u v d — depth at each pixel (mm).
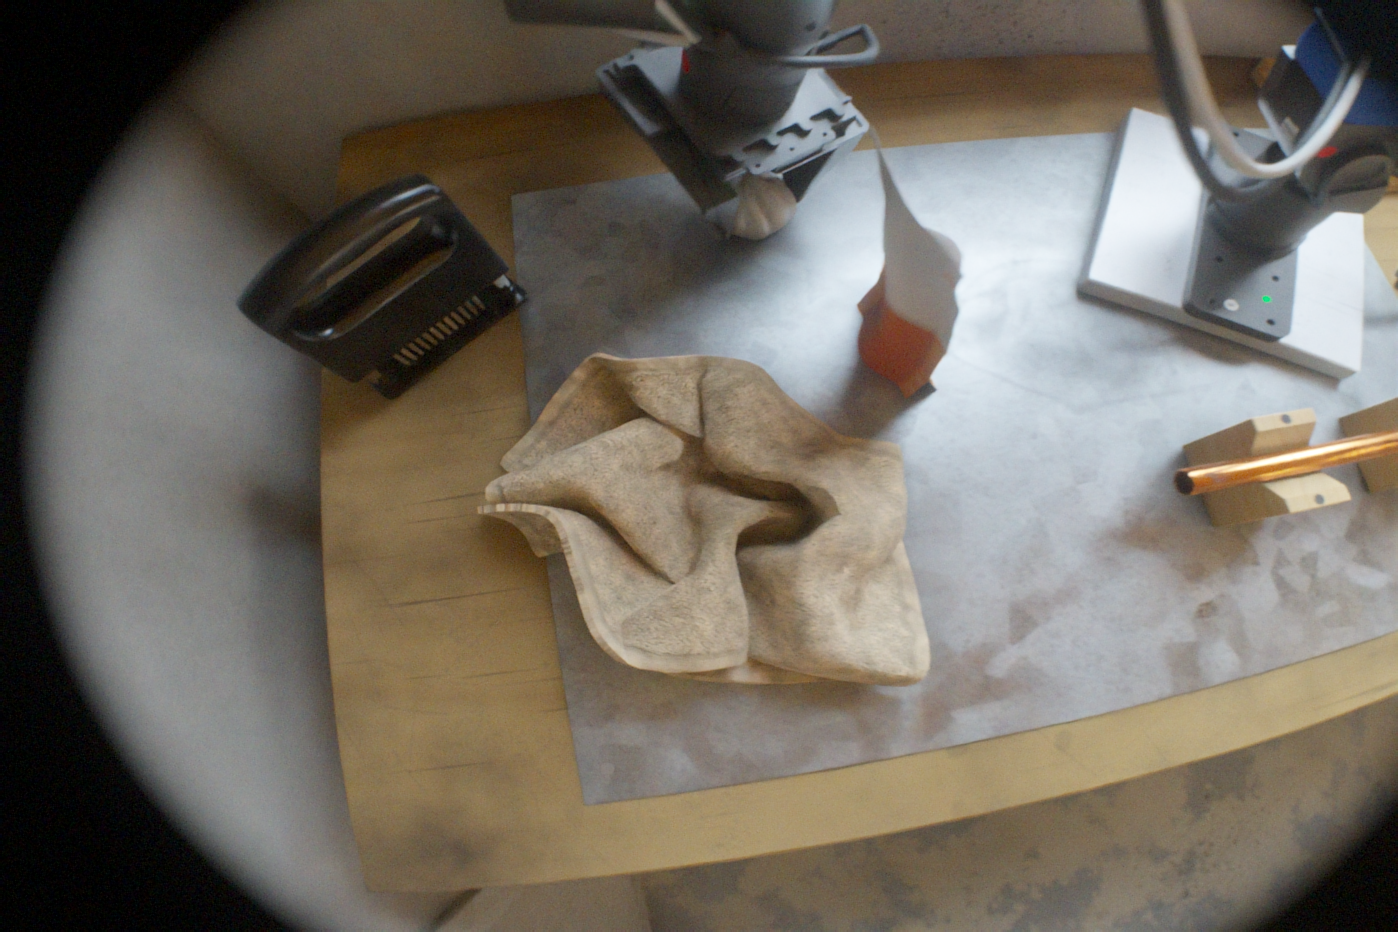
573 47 418
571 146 436
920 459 367
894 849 1058
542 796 311
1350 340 377
